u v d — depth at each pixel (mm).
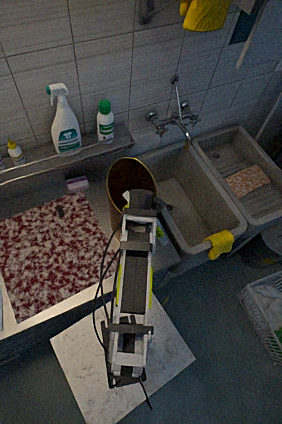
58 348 882
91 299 997
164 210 1198
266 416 1584
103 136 1009
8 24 654
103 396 825
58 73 814
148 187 976
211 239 1130
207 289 1932
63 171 1182
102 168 1287
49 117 936
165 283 1803
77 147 997
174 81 1029
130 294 523
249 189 1347
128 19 766
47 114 922
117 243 1110
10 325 942
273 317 1778
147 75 961
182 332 1785
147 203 630
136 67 913
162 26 828
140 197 611
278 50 586
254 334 1800
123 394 829
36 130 960
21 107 858
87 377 847
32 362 1663
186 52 948
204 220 1490
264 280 1831
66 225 1139
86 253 1082
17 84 790
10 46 697
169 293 1906
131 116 1103
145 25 802
